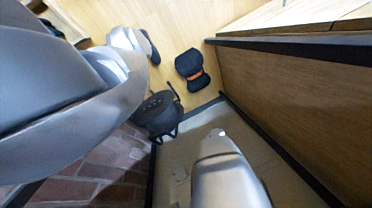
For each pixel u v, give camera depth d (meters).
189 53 0.624
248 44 0.301
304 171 0.369
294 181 0.410
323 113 0.255
